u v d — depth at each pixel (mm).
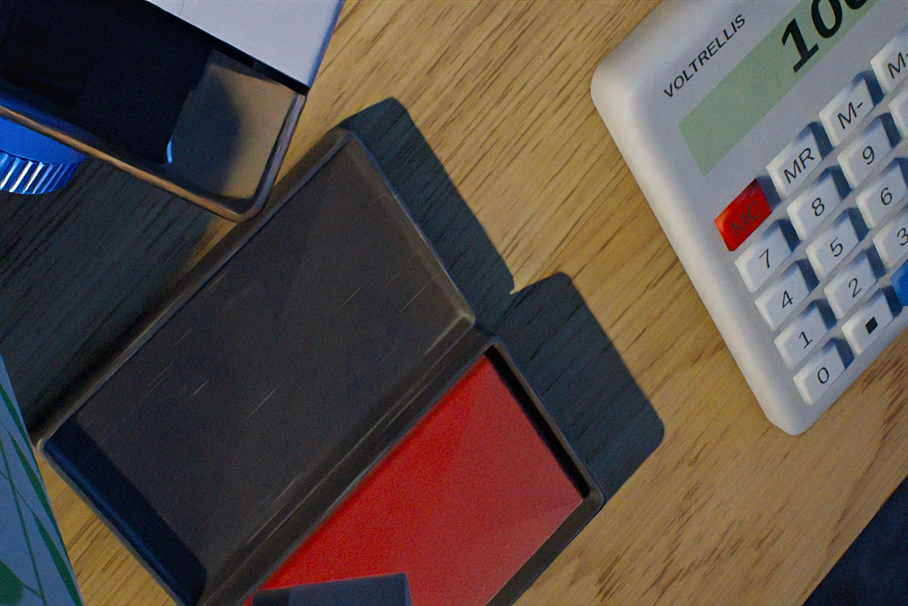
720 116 572
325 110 527
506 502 584
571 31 560
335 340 549
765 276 603
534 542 595
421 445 562
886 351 667
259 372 539
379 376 560
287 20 389
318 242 536
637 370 613
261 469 550
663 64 554
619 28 568
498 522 585
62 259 502
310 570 556
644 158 566
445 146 550
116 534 526
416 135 544
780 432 654
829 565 686
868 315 634
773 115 584
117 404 520
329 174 531
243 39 384
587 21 561
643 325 608
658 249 602
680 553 648
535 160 568
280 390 545
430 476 567
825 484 672
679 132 567
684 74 560
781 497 664
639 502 631
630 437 621
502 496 583
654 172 569
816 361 630
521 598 619
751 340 613
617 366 608
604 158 580
